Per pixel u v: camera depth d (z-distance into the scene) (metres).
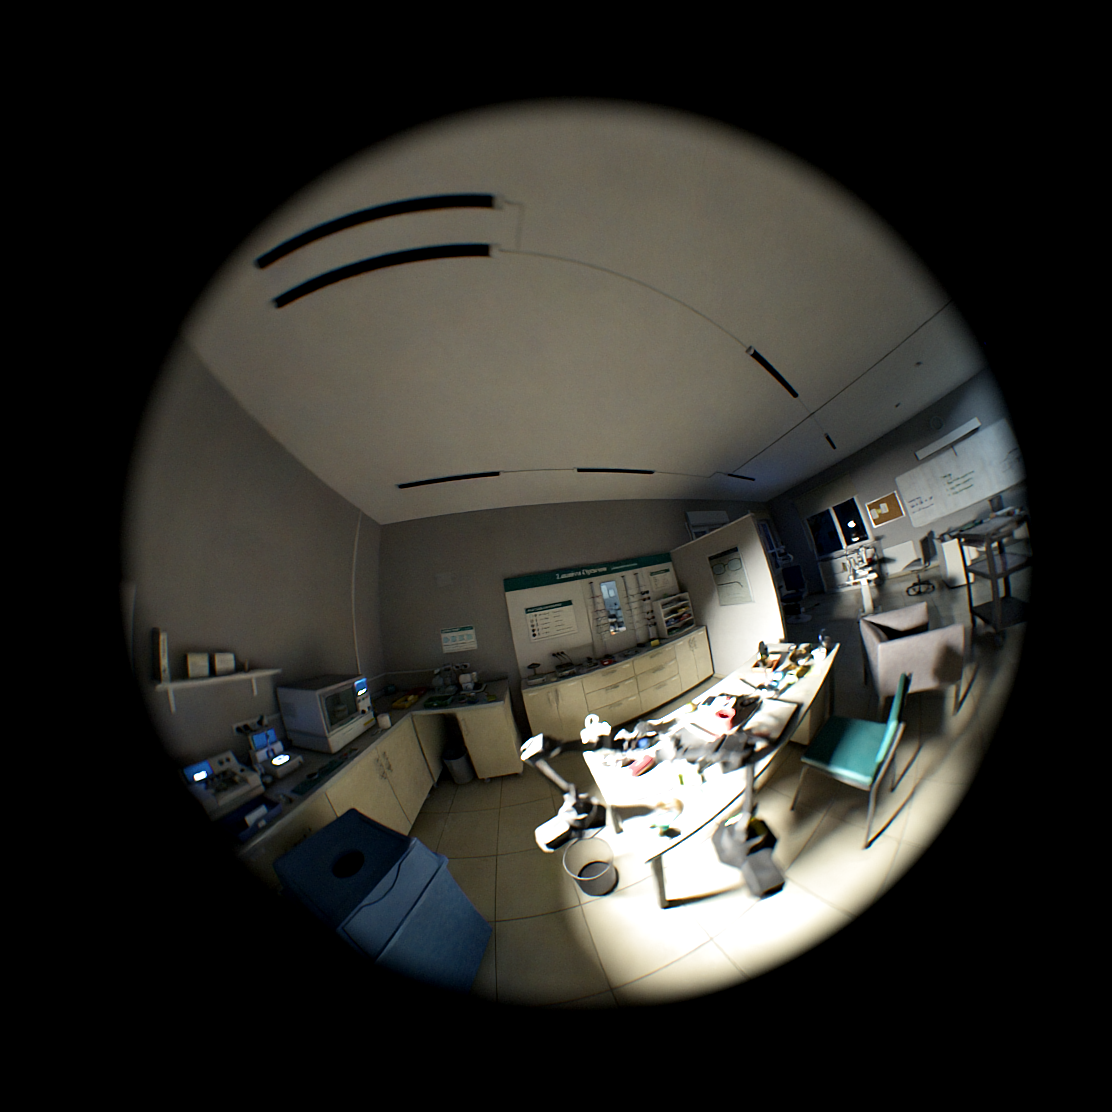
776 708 0.675
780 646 1.271
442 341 0.689
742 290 0.470
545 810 0.918
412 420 1.094
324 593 1.114
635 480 2.723
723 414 1.580
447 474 1.780
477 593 2.317
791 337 0.648
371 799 0.436
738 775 0.435
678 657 2.297
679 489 3.232
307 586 0.932
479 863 0.424
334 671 1.008
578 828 0.399
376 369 0.652
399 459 1.373
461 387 1.011
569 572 2.633
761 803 0.492
